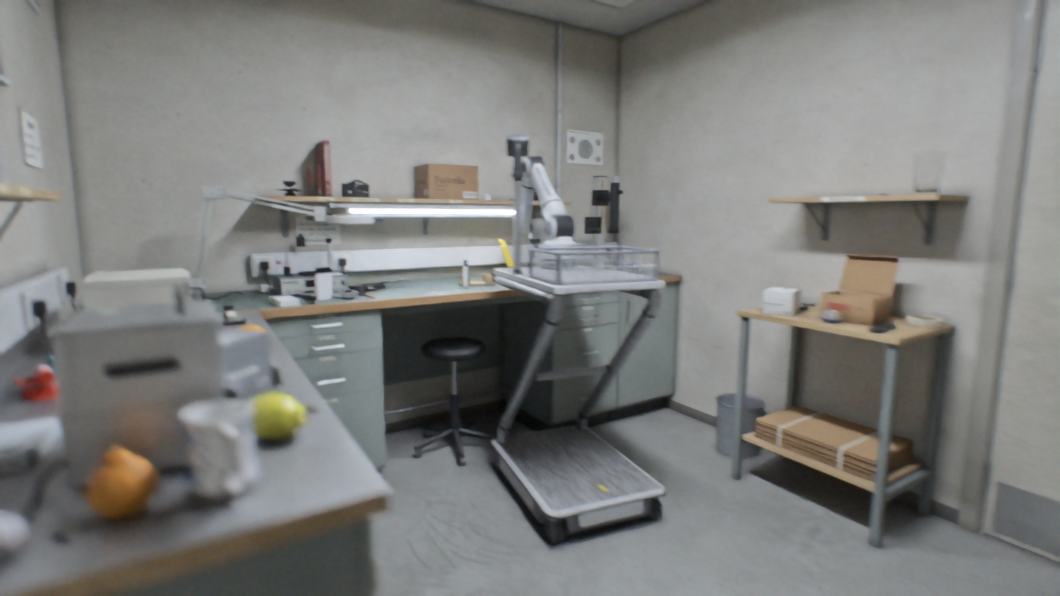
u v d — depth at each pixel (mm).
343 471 761
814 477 2531
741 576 1835
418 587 1775
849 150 2402
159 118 2308
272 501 681
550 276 2082
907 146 2209
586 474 2254
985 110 1988
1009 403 1987
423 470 2587
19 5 1601
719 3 2917
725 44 2903
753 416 2688
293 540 656
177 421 745
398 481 2480
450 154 3035
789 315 2273
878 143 2300
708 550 1977
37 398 1048
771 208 2740
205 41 2364
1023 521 1975
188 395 749
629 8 3090
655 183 3402
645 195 3483
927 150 2151
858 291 2243
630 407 3286
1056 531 1899
